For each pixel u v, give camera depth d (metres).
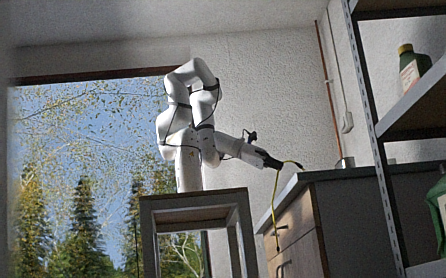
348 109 2.385
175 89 1.723
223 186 2.453
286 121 2.552
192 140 1.675
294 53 2.659
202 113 1.812
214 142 1.752
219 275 2.336
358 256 1.338
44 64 2.708
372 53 2.063
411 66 1.186
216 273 2.338
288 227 1.675
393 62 1.886
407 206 1.378
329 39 2.560
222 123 2.542
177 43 2.661
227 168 2.478
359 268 1.329
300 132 2.538
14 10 2.338
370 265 1.332
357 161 2.330
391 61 1.901
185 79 1.776
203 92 1.798
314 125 2.549
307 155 2.505
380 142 1.287
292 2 2.485
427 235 1.357
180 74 1.776
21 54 2.625
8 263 0.082
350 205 1.376
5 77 0.089
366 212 1.371
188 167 1.649
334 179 1.392
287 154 2.504
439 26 1.559
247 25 2.642
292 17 2.611
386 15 1.390
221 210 1.690
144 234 1.426
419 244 1.350
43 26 2.479
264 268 2.348
